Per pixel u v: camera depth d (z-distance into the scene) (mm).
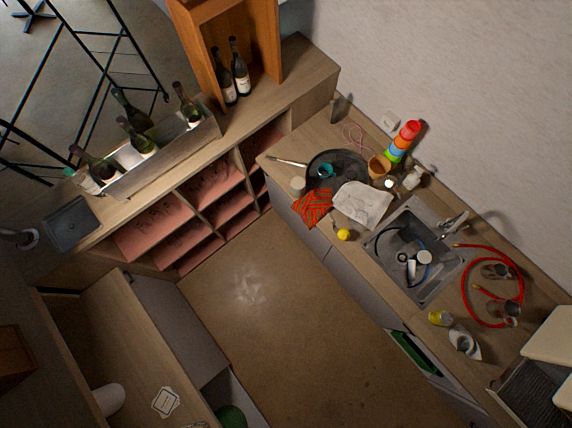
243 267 2299
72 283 1315
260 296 2223
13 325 1047
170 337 1474
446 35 959
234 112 1386
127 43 3116
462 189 1354
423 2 950
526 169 1038
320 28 1416
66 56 3061
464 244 1395
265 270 2289
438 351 1256
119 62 3027
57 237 1180
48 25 3217
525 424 1063
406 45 1101
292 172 1554
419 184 1524
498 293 1335
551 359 1034
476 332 1281
